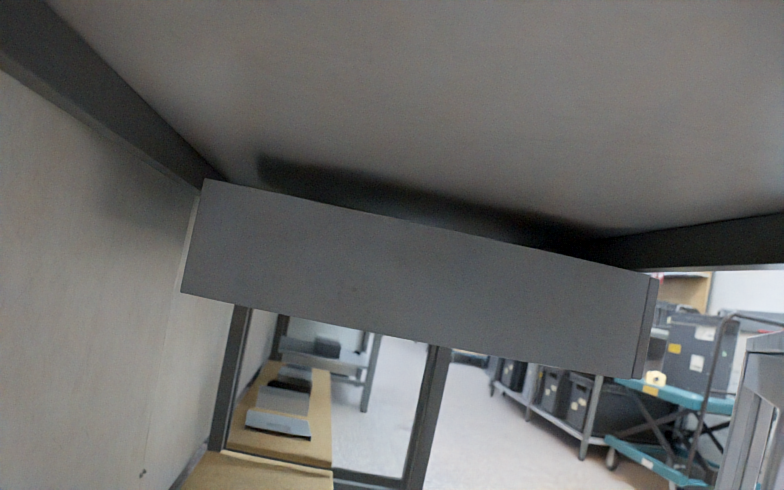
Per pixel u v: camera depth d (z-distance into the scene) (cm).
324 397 279.7
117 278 79.4
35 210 52.3
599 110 34.9
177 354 125.8
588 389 354.2
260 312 289.1
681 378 298.4
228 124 59.7
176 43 37.8
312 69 38.5
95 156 63.7
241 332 167.8
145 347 99.7
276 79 42.1
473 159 54.2
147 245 90.3
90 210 65.5
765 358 47.1
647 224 66.1
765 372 45.4
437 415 172.2
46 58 34.9
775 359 41.4
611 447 322.2
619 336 71.4
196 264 66.9
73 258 63.3
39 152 50.7
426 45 31.2
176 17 33.2
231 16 31.9
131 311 88.4
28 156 48.8
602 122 36.9
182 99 52.7
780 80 24.8
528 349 70.2
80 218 63.2
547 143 44.2
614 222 69.4
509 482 266.7
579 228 79.2
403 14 28.0
